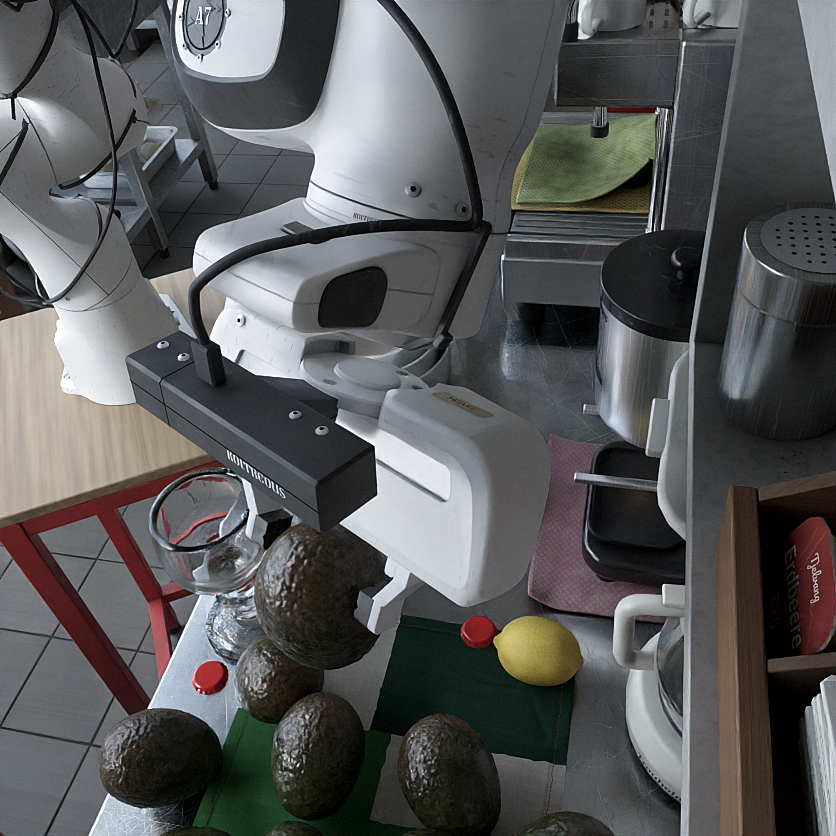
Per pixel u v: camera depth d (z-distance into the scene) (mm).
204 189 3156
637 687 647
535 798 645
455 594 361
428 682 719
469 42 312
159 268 2821
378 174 333
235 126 379
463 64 315
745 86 341
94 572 1971
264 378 365
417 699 710
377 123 330
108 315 1030
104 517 1546
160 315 1093
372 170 334
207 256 329
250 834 647
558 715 688
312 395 366
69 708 1736
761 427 381
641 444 655
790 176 363
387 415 359
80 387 1116
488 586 355
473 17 309
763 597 318
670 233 639
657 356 589
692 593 334
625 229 946
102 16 2403
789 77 335
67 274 981
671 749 609
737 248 393
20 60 778
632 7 783
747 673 271
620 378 627
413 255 332
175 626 1814
